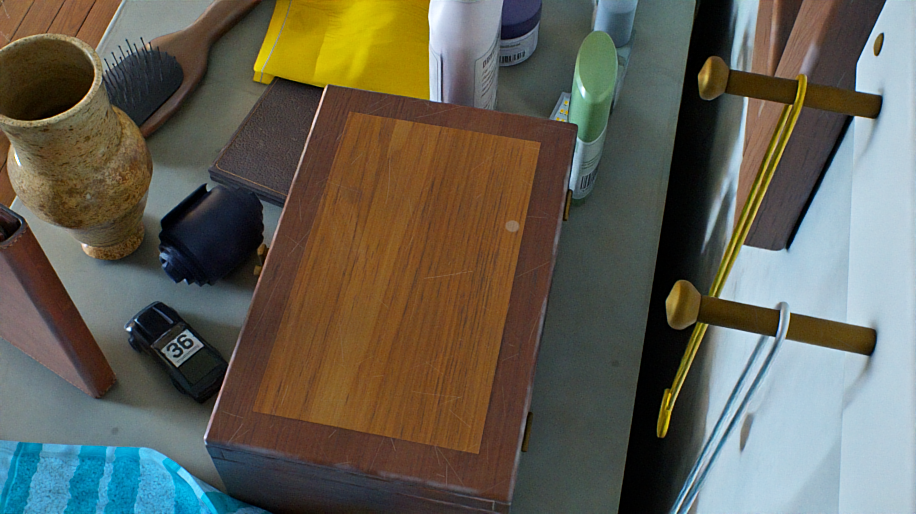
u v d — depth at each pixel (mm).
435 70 751
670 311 263
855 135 321
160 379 733
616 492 694
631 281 778
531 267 647
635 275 781
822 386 360
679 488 664
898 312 245
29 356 741
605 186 822
